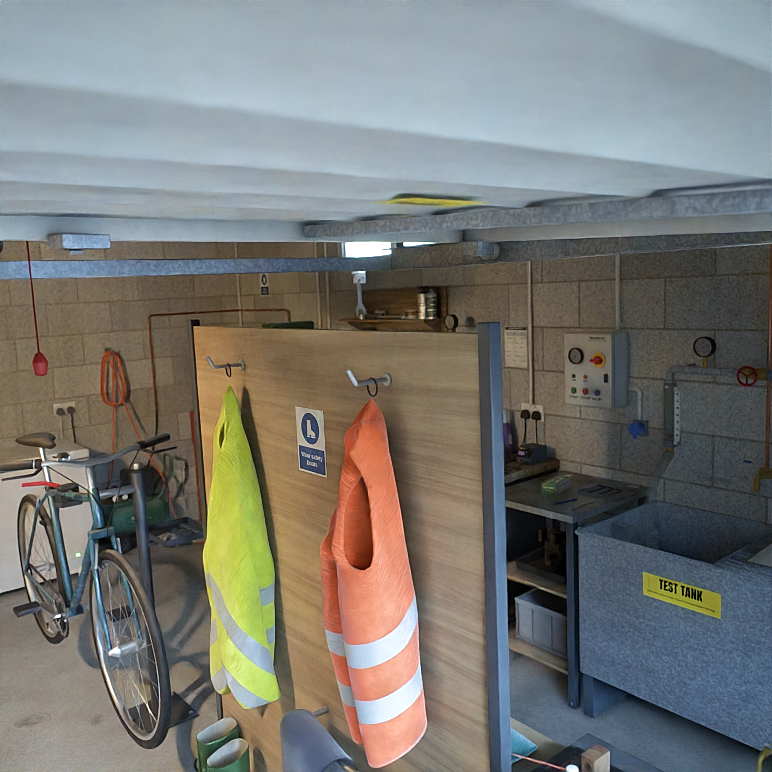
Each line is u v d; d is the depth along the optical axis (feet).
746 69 1.169
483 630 4.621
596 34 0.974
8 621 14.101
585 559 9.894
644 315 10.994
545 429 12.689
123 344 18.398
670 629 9.031
